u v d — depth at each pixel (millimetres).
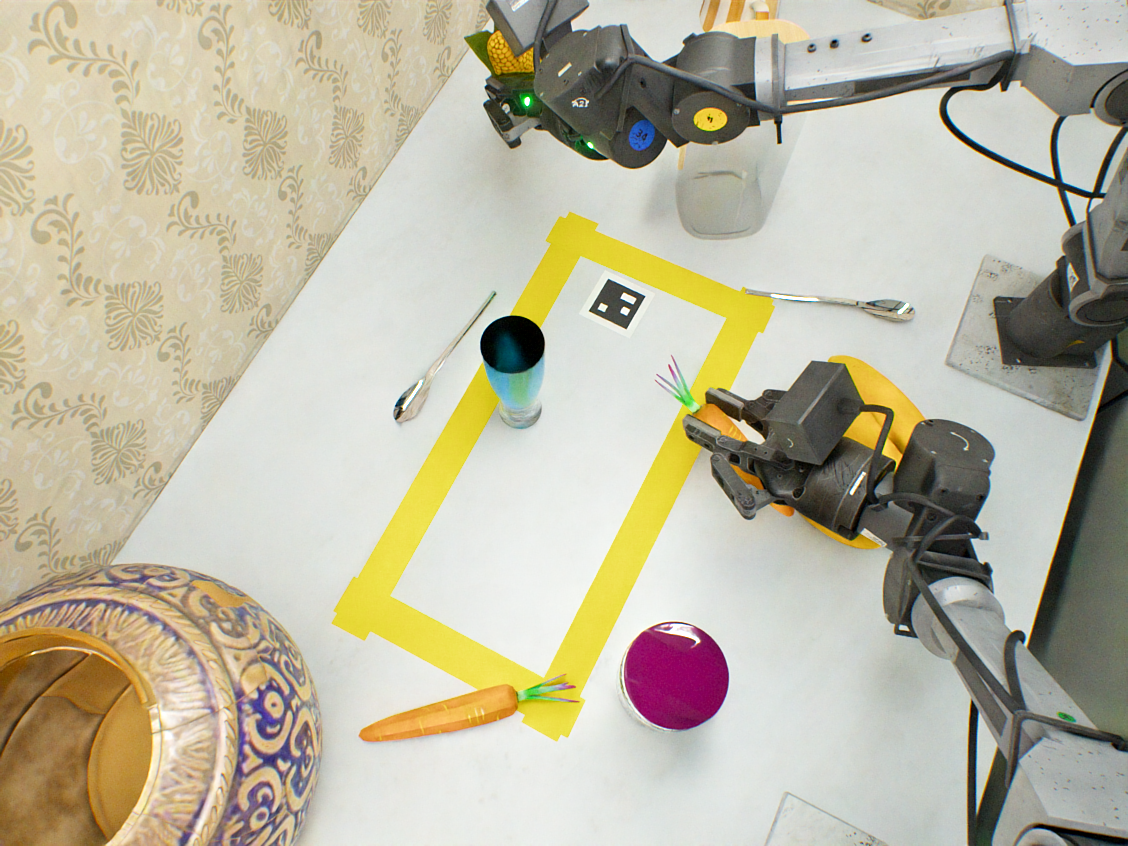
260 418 872
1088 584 1489
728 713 769
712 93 587
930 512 608
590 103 615
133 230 656
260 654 595
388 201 967
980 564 600
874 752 757
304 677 639
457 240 949
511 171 982
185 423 834
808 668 783
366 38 835
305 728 610
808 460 644
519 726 765
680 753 757
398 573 815
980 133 1001
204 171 702
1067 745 405
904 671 782
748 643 791
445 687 777
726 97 582
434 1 925
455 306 919
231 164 730
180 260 722
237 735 552
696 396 880
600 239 949
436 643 791
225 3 643
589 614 801
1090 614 1441
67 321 634
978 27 549
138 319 706
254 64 702
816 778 749
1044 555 820
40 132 544
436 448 860
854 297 922
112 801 734
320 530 830
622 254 942
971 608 552
